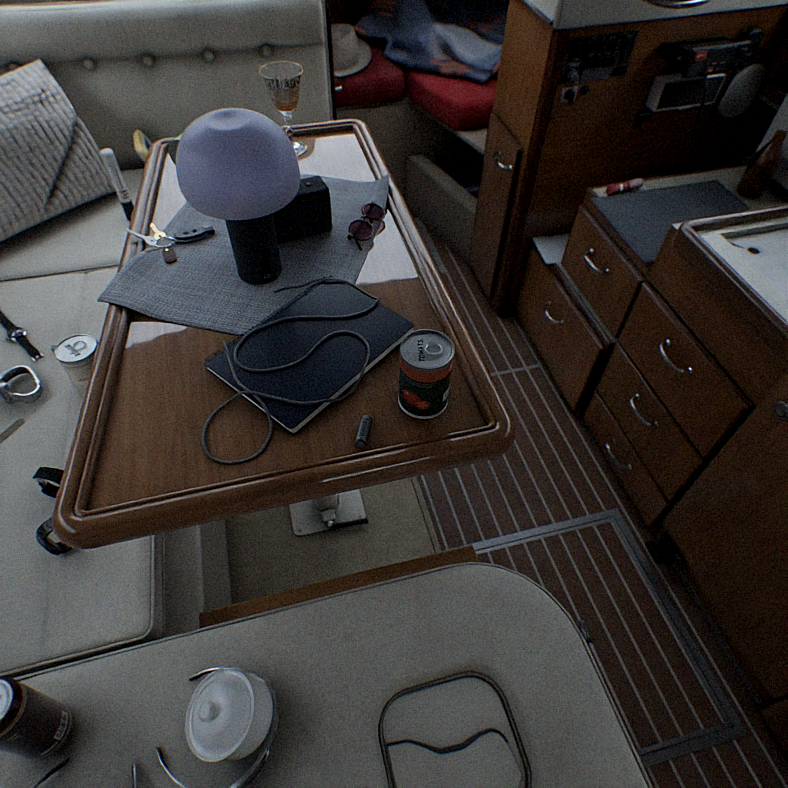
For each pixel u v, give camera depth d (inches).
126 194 58.92
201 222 44.32
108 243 58.72
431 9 104.47
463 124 88.28
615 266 64.72
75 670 33.63
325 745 31.11
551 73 63.34
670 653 59.70
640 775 30.86
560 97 65.81
